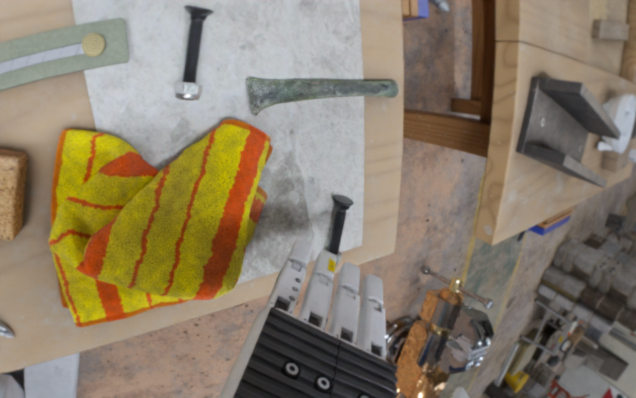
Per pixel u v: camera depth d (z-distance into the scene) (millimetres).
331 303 1622
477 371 3064
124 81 213
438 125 659
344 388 135
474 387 3287
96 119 217
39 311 263
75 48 186
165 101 231
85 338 292
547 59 369
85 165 220
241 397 115
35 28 171
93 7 179
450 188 1612
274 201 305
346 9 244
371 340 180
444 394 2914
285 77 256
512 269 2368
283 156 288
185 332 1367
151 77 219
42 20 171
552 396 6315
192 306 323
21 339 266
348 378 138
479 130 563
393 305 1841
